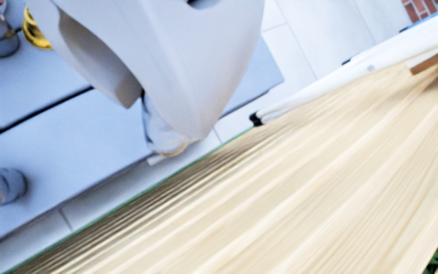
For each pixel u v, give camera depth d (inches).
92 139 10.75
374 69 11.16
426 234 3.87
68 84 10.59
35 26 9.23
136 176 31.49
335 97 23.51
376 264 3.85
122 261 10.54
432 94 9.78
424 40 8.62
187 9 2.77
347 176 7.50
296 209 7.29
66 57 4.17
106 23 2.75
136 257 10.37
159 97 3.79
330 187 7.44
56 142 10.17
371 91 17.30
